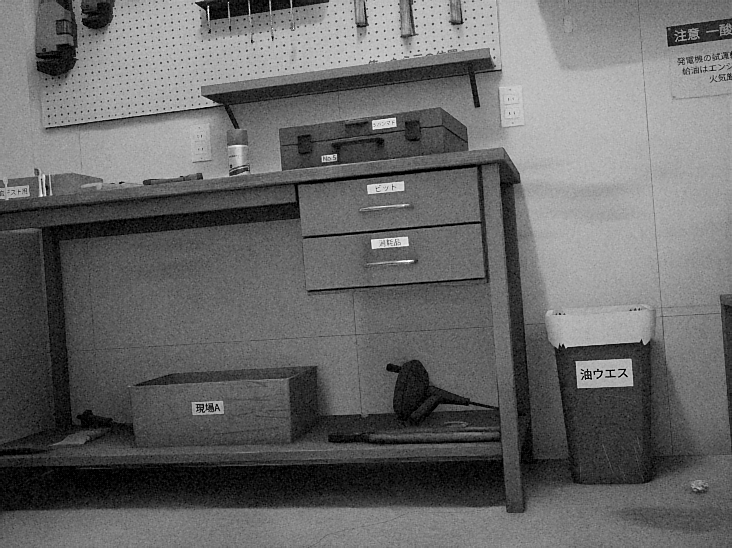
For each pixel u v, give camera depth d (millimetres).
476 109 2588
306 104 2713
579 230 2521
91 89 2864
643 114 2476
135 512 2276
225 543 1939
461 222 2020
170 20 2795
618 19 2489
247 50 2734
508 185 2509
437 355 2624
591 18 2507
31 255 2893
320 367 2711
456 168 2073
